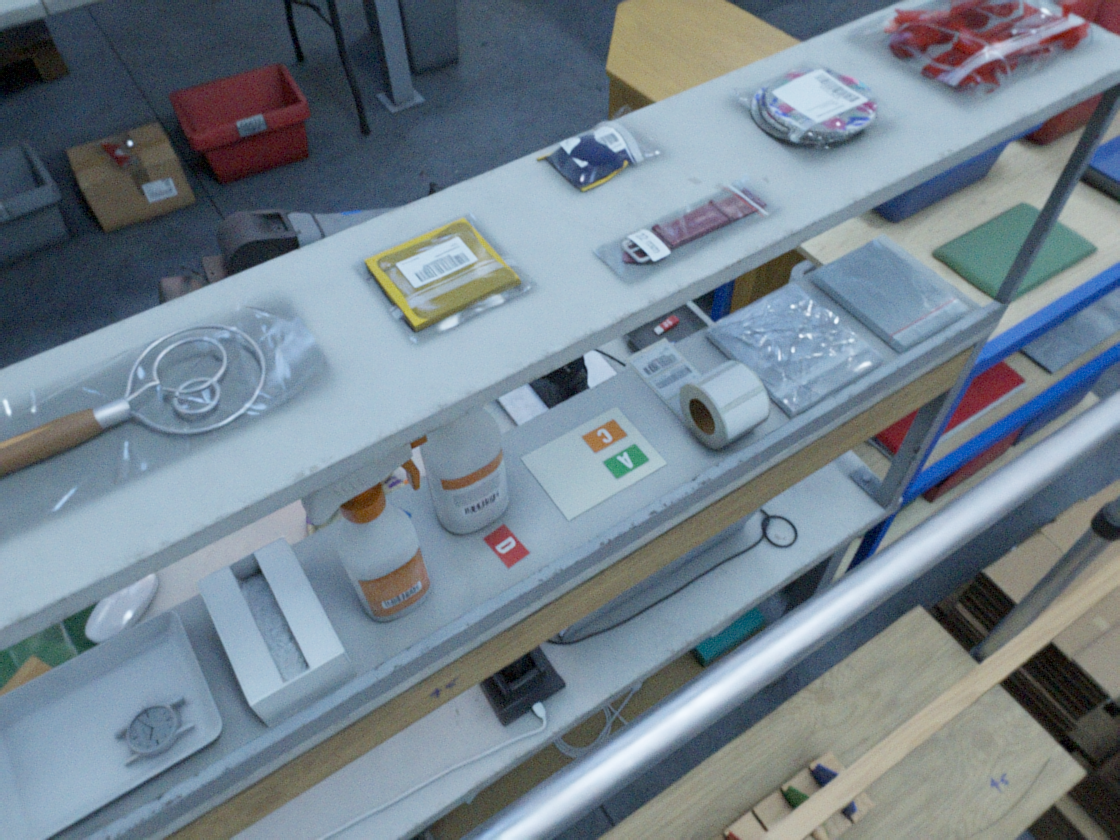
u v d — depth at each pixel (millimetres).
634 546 794
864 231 1383
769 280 2266
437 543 790
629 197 601
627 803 1710
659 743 386
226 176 2920
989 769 1184
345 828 997
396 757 1044
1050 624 839
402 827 996
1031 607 1137
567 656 1117
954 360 956
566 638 1124
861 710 1236
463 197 605
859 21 738
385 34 2982
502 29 3526
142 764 672
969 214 1403
